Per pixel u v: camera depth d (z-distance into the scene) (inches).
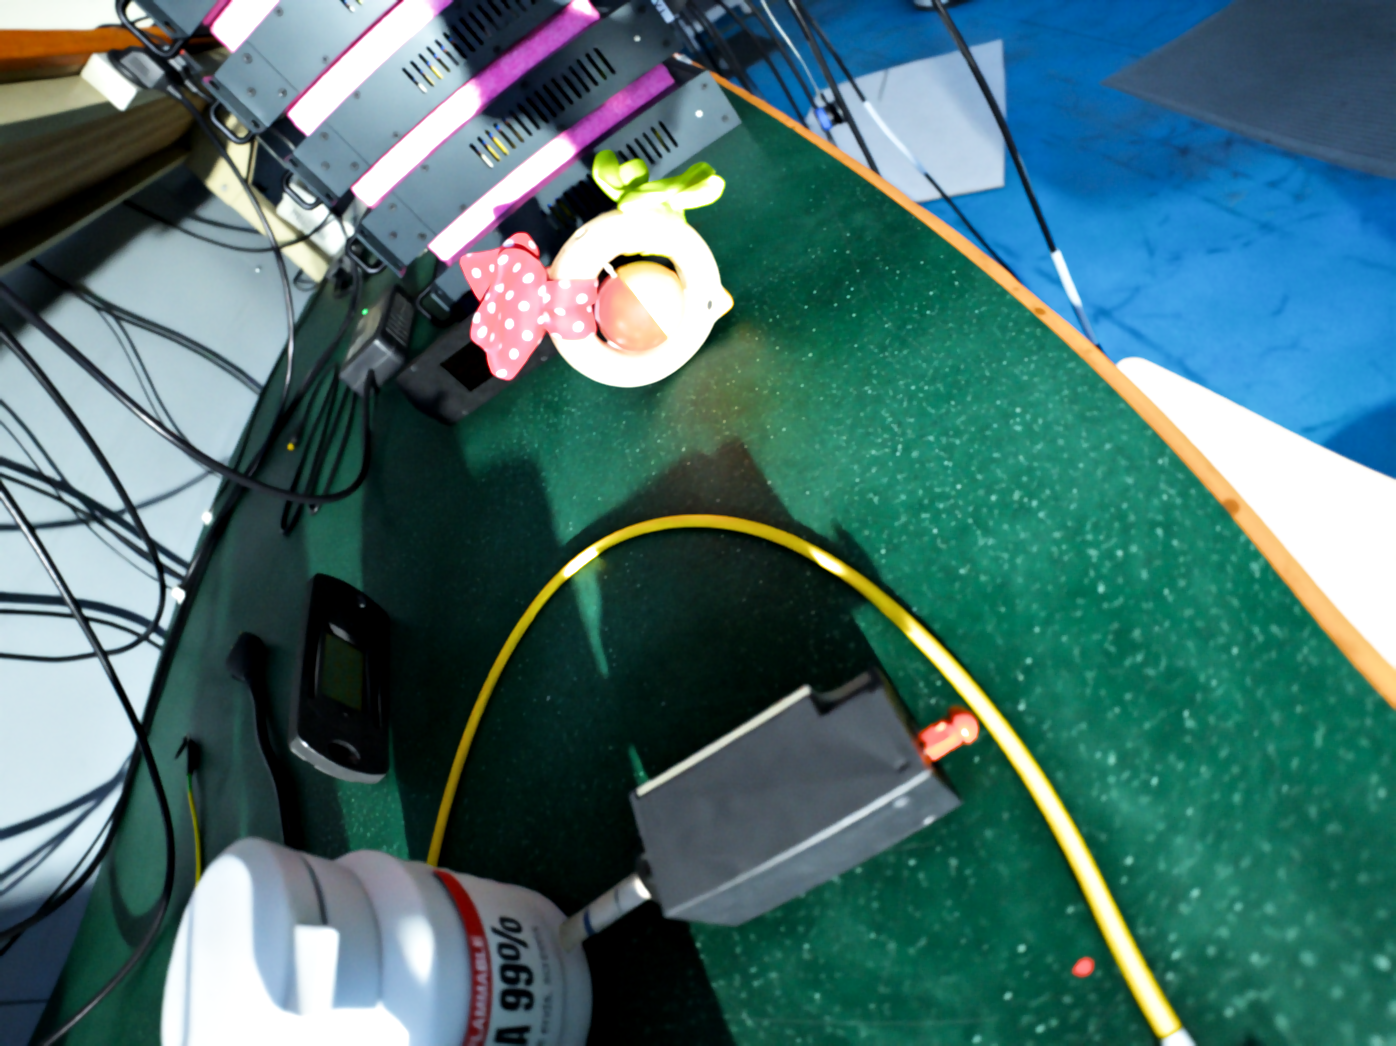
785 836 4.91
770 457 8.88
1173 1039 3.42
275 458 23.75
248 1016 3.62
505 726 8.99
